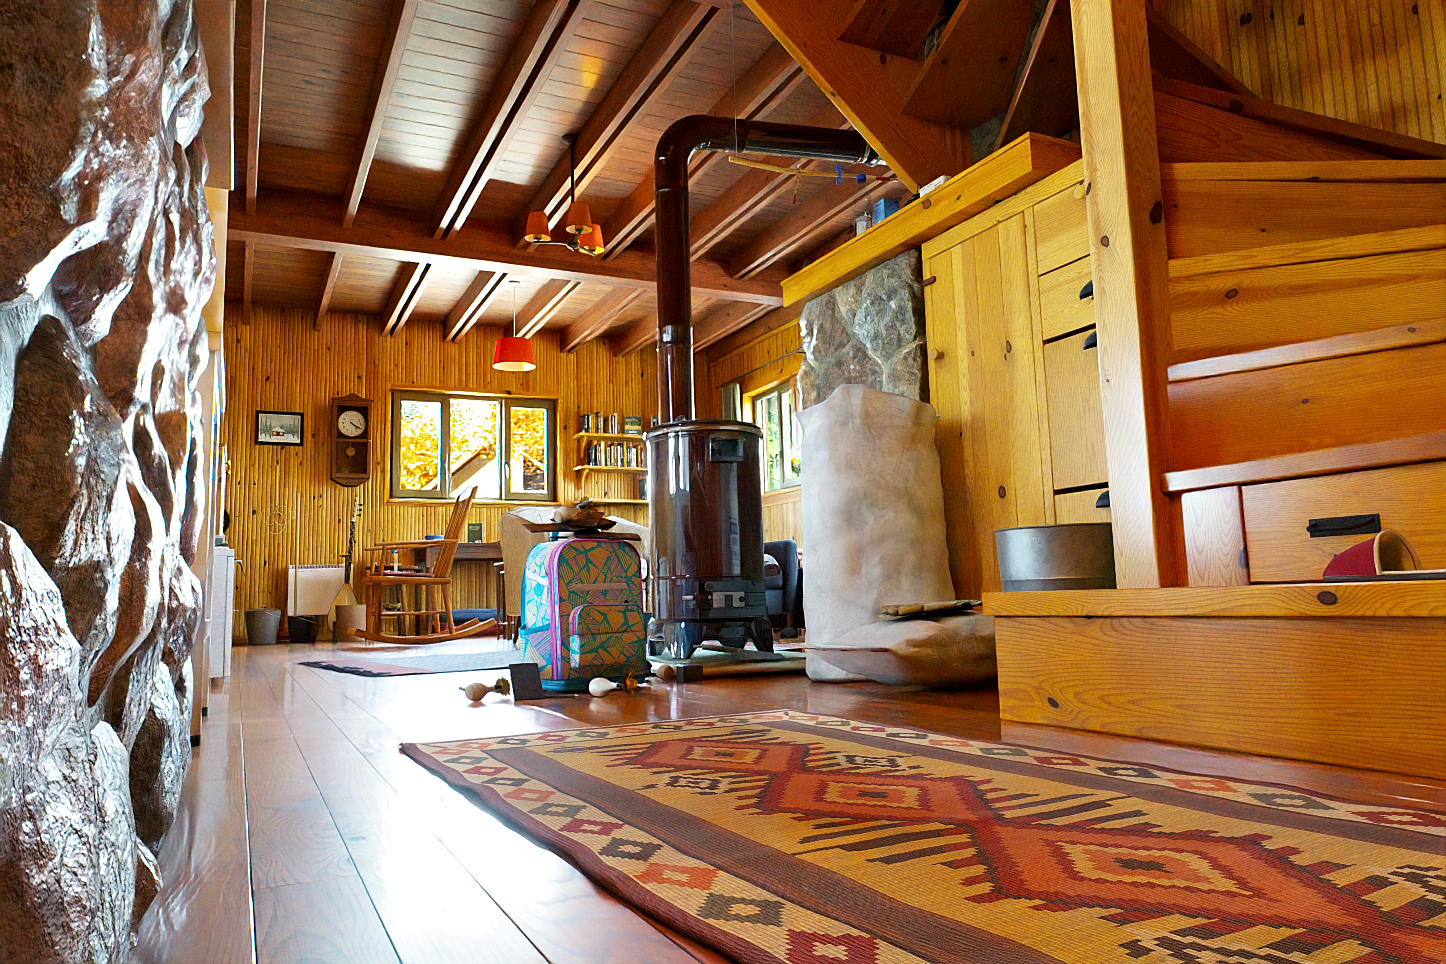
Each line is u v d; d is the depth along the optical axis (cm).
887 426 276.2
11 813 27.7
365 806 116.0
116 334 51.4
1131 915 68.2
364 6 411.4
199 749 169.1
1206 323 204.5
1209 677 141.2
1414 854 81.6
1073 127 337.2
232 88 120.3
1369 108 294.0
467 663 397.7
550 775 130.9
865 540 268.3
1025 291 268.8
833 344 352.2
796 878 79.7
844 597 266.5
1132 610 151.8
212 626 320.0
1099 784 114.5
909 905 71.8
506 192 600.2
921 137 373.7
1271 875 76.9
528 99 455.2
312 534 801.6
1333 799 102.9
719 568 311.9
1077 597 161.8
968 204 281.6
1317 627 127.3
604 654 258.8
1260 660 134.3
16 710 28.3
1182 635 145.4
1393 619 119.1
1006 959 60.8
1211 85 265.3
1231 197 214.4
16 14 25.5
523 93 457.4
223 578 323.2
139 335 53.2
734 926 68.3
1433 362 174.7
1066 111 325.1
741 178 587.2
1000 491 275.1
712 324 866.6
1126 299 204.7
